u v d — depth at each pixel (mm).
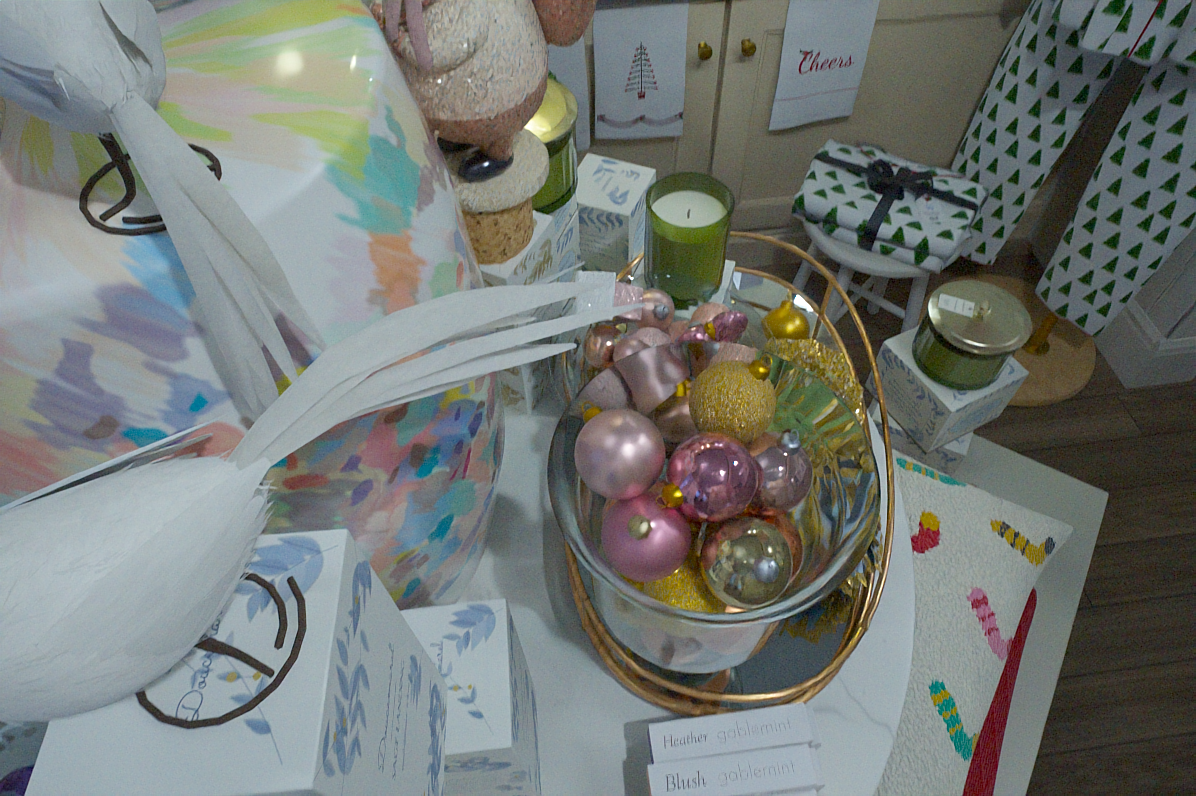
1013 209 1502
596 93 1404
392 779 287
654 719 568
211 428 304
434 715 367
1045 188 1789
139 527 174
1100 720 1217
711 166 1593
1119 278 1406
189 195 230
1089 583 1354
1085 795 1154
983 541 785
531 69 473
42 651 156
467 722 393
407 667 322
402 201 343
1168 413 1569
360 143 312
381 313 339
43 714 167
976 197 1323
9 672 154
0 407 269
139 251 261
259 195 280
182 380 287
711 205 630
